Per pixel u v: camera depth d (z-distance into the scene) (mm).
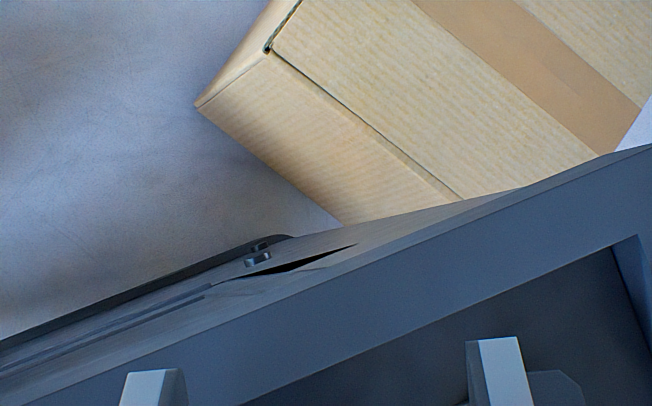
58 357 353
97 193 503
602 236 233
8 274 493
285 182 522
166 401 185
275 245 481
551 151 437
